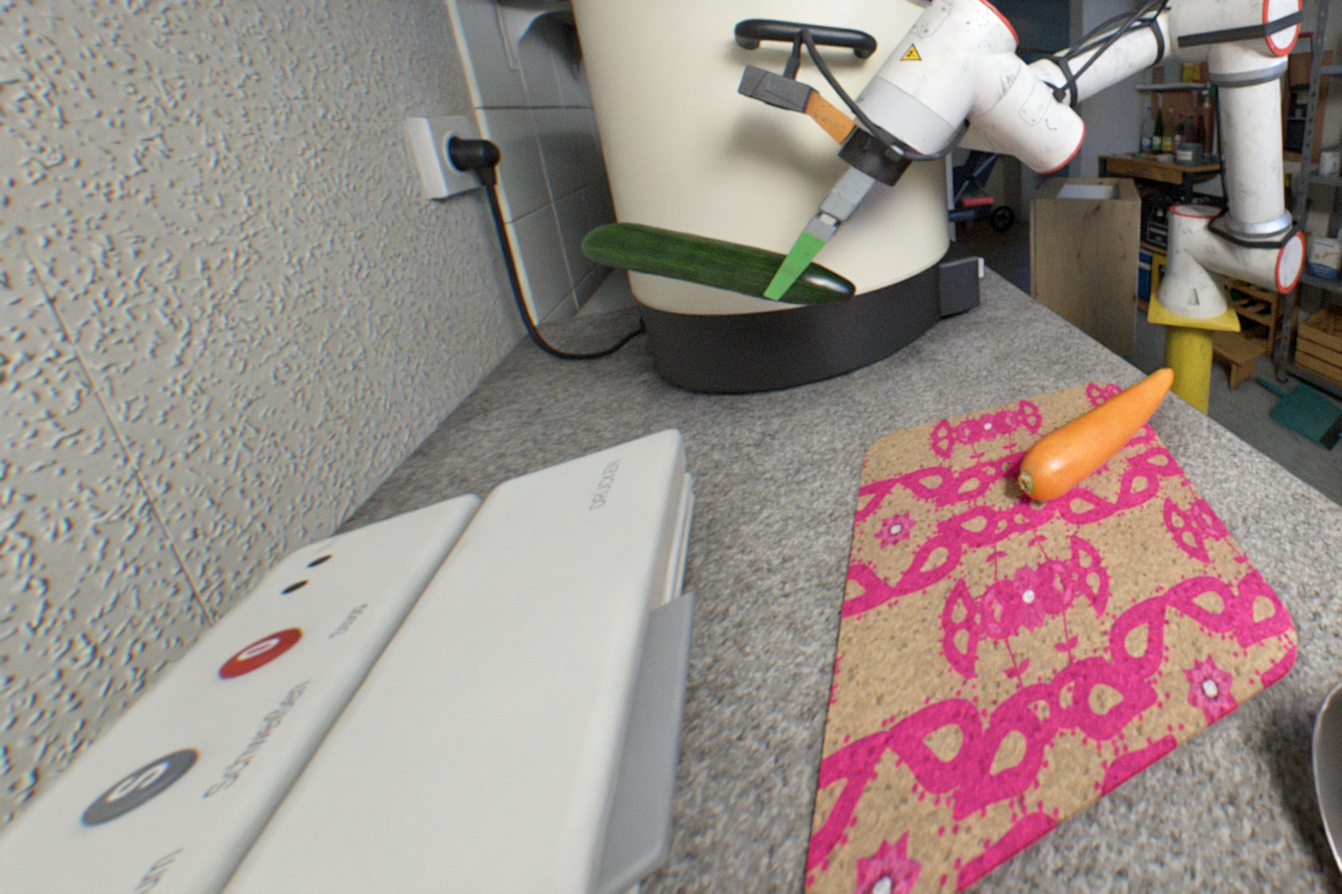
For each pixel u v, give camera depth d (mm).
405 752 151
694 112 371
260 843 133
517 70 627
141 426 219
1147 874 170
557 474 265
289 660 175
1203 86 2439
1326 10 1565
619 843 141
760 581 273
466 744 153
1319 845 177
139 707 161
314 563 211
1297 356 1822
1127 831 180
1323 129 2000
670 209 387
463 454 367
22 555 181
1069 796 187
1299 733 209
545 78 711
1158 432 405
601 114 392
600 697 166
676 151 376
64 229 203
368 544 221
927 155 354
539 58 699
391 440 353
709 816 182
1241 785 193
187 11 260
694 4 356
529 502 246
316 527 290
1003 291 716
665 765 158
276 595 198
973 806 184
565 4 632
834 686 221
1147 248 2504
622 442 383
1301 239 773
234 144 274
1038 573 277
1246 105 645
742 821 181
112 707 198
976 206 4023
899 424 410
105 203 217
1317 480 1372
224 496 246
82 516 197
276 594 198
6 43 194
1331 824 172
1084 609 257
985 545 294
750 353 423
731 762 197
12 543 179
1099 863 172
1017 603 260
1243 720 214
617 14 357
